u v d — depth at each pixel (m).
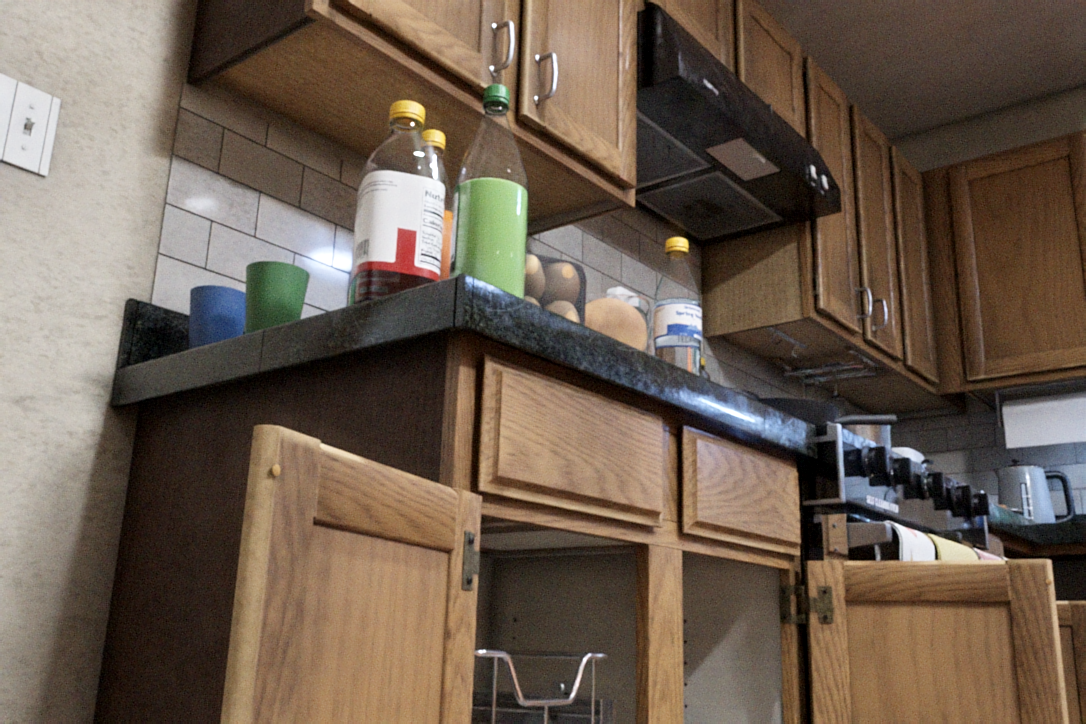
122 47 1.448
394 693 0.797
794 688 1.453
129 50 1.456
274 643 0.654
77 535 1.291
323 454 0.721
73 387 1.316
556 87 1.728
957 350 3.146
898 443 3.498
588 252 2.297
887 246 2.957
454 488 0.915
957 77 3.369
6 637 1.206
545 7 1.724
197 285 1.481
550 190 1.890
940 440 3.410
